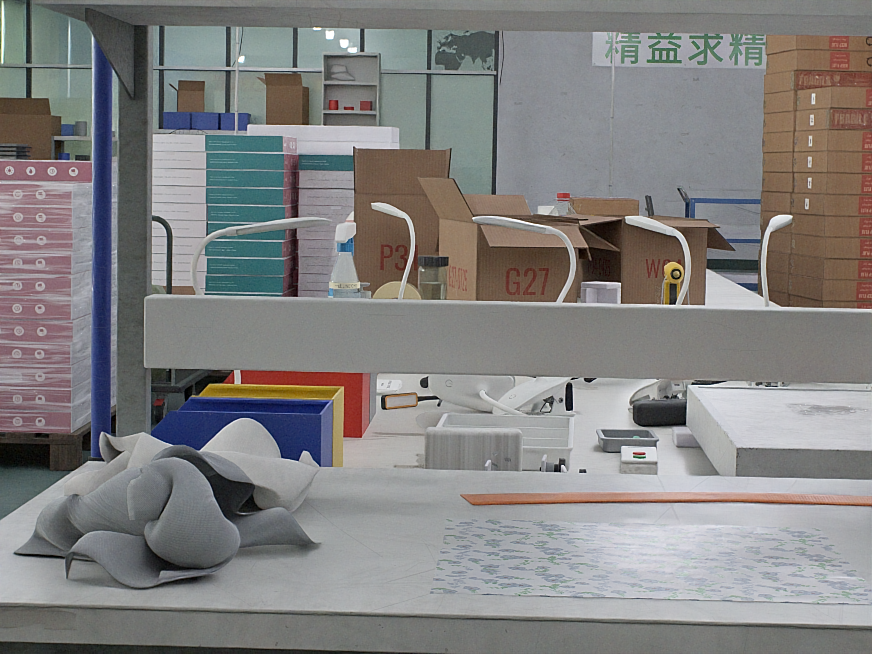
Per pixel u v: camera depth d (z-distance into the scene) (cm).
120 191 192.1
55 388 693.5
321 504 174.7
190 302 191.1
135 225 192.3
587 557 152.4
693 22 174.7
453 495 180.9
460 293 467.3
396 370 190.8
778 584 143.5
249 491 153.6
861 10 164.7
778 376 189.3
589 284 489.3
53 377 693.3
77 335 699.9
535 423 265.1
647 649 132.3
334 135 1073.8
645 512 173.6
